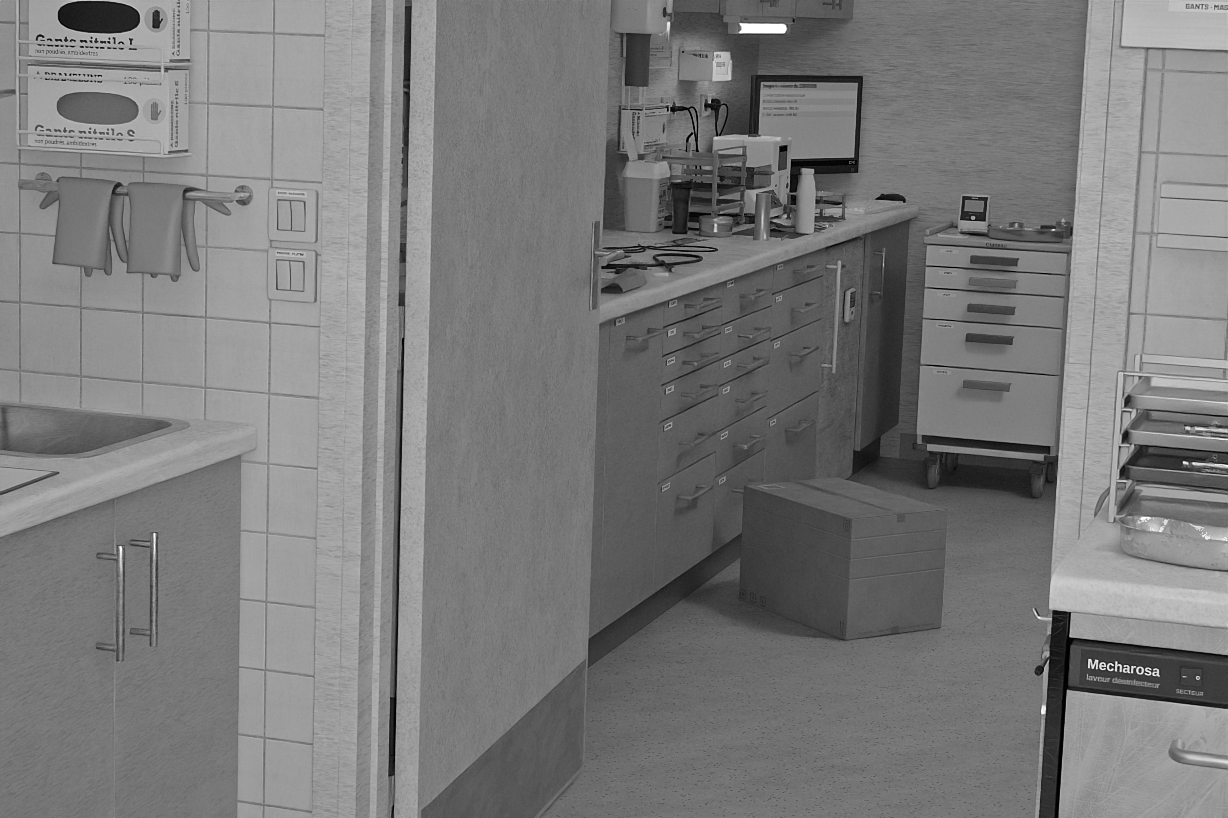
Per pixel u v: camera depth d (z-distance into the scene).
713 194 7.148
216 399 3.799
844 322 7.735
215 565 3.742
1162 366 3.335
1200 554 2.850
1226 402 3.033
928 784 4.966
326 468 3.742
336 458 3.735
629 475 5.717
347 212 3.672
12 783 3.244
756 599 6.386
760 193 6.981
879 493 6.362
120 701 3.499
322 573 3.770
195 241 3.729
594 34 4.622
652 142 7.271
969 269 7.898
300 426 3.760
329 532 3.756
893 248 8.274
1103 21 3.284
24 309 3.885
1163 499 3.269
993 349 7.907
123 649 3.410
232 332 3.775
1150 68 3.286
